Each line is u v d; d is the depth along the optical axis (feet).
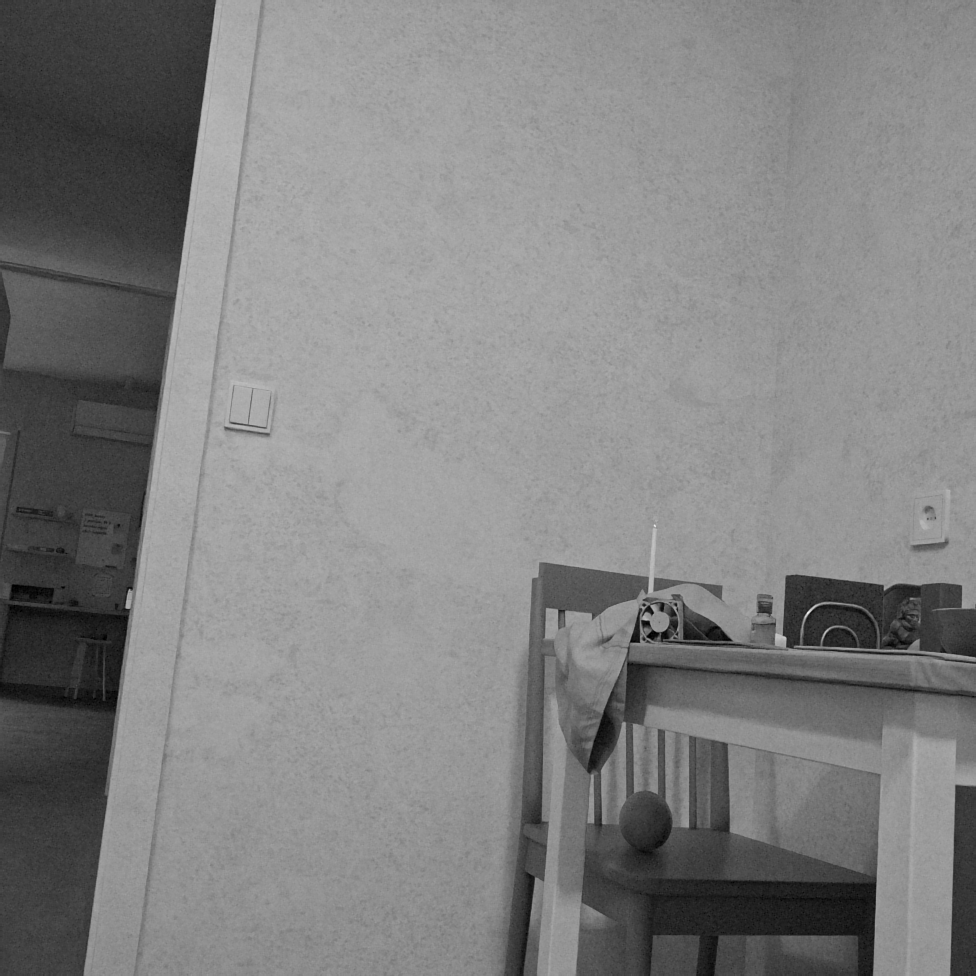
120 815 6.090
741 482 7.612
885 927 2.892
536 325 7.256
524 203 7.327
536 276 7.296
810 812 6.766
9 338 29.060
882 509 6.495
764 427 7.719
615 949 6.948
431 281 7.059
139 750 6.159
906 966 2.803
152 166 16.292
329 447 6.729
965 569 5.789
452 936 6.633
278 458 6.624
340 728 6.561
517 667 6.952
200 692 6.333
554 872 4.970
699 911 4.927
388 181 7.042
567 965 4.922
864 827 6.276
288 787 6.429
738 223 7.840
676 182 7.716
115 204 16.062
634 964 4.769
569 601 6.447
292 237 6.803
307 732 6.498
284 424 6.658
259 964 6.270
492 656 6.908
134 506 33.613
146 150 16.290
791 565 7.307
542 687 6.229
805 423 7.370
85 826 12.866
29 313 26.399
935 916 2.841
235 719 6.378
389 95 7.110
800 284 7.651
